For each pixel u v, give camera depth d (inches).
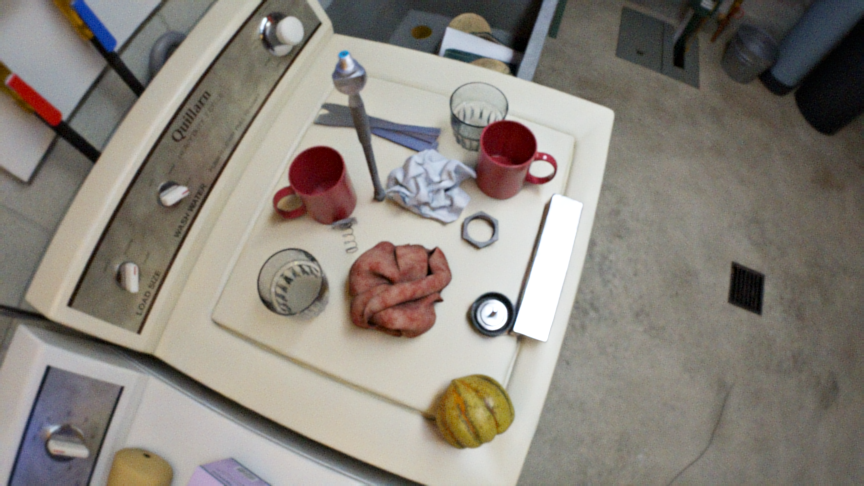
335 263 23.77
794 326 56.92
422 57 28.91
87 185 18.16
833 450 49.45
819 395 52.77
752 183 65.94
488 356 21.96
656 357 56.35
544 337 21.18
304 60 27.69
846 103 60.73
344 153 26.17
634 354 56.62
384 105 27.39
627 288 59.89
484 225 24.41
